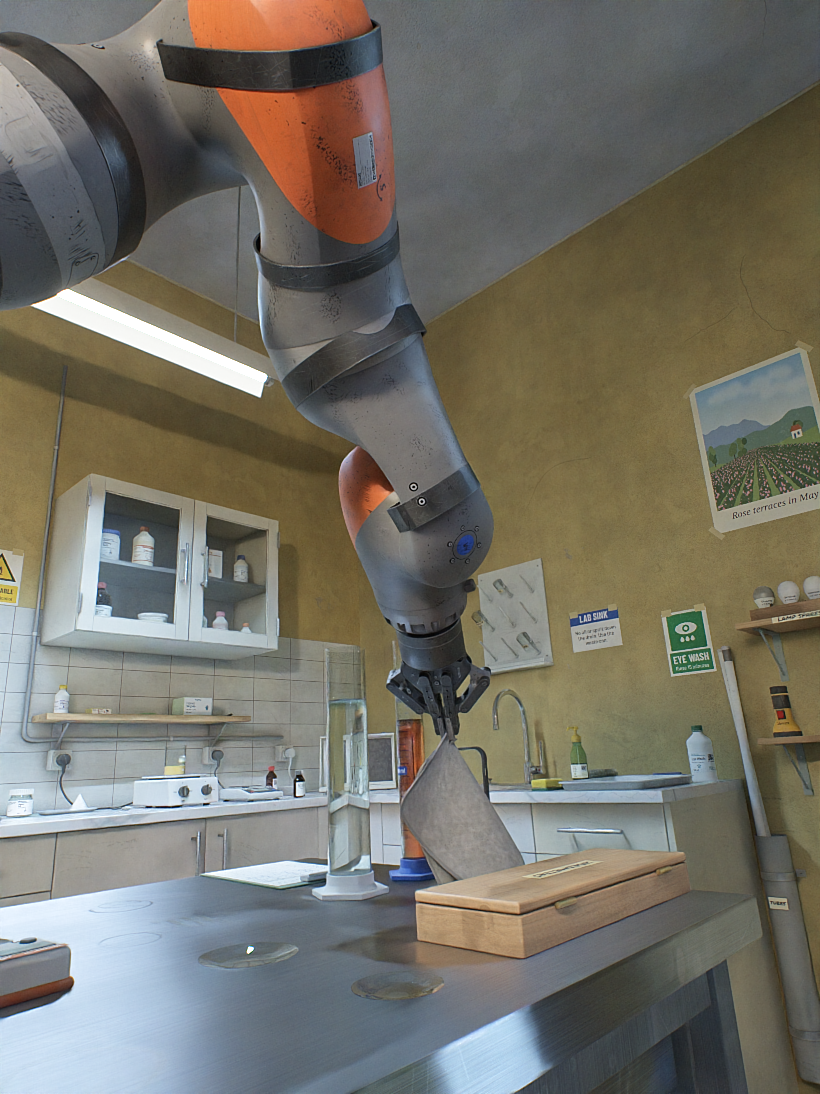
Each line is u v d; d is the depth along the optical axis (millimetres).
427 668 764
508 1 2141
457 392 3435
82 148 397
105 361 2925
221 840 2196
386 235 535
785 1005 2022
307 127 452
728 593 2348
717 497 2433
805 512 2227
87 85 402
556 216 3003
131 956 599
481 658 3029
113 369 2943
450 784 825
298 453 3603
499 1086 395
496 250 3186
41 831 1802
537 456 3017
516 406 3152
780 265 2429
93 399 2844
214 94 460
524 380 3148
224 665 2987
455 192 2850
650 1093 622
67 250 418
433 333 3640
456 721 834
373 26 478
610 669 2597
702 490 2477
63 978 510
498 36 2243
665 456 2600
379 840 2500
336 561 3614
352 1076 345
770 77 2427
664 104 2508
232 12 427
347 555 3683
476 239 3113
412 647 757
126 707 2638
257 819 2305
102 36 2183
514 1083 404
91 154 401
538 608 2856
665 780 1978
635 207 2899
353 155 474
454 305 3549
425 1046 377
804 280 2362
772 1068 1873
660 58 2341
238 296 3406
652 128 2603
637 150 2695
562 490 2894
